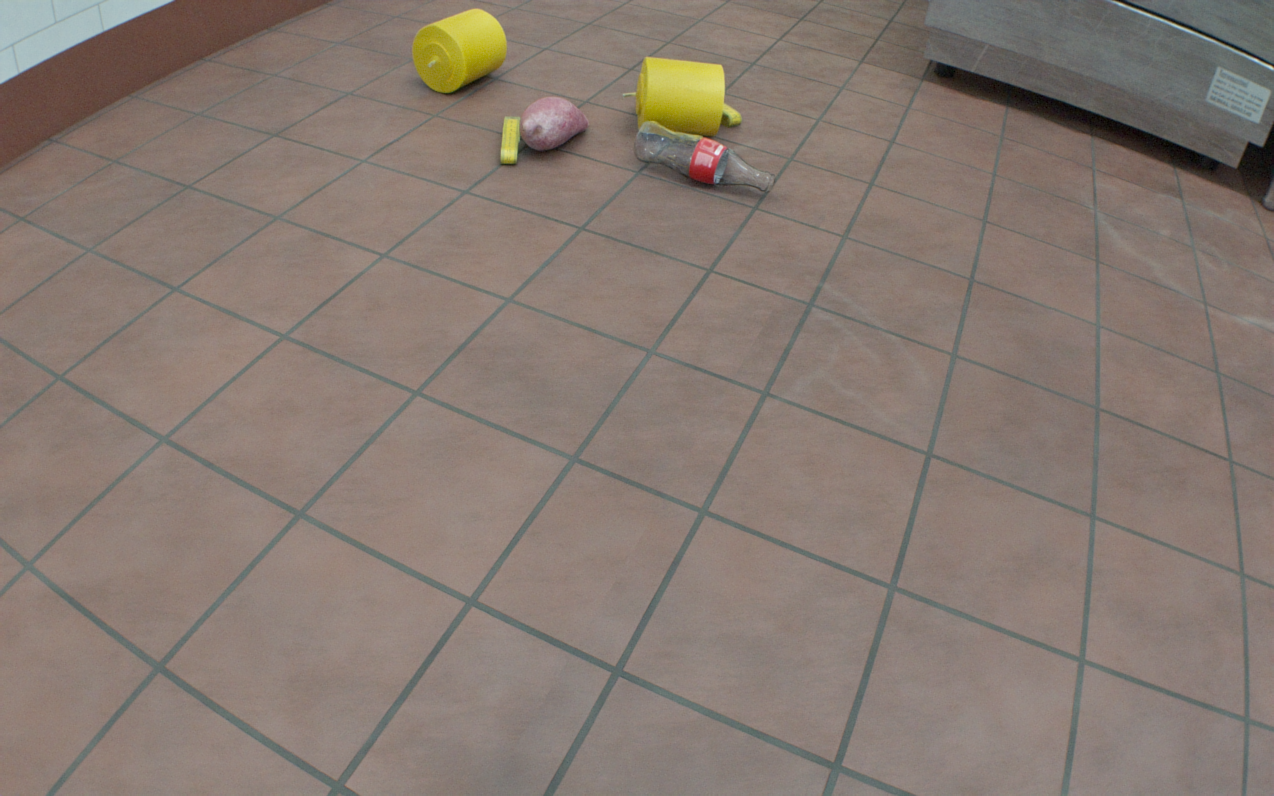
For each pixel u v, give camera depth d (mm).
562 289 831
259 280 806
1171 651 565
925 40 1532
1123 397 782
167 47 1153
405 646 534
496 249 873
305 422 672
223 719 481
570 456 669
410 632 542
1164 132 1242
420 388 712
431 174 980
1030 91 1396
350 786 461
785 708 523
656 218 943
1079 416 755
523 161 1019
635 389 732
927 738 511
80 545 559
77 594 529
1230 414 779
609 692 523
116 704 476
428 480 639
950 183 1081
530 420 695
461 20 1120
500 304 805
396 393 705
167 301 772
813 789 483
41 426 639
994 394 768
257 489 616
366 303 791
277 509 605
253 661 513
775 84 1272
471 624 551
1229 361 849
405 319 778
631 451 678
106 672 491
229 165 972
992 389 773
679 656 546
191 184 936
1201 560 632
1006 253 961
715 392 738
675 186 1001
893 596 593
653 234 918
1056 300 898
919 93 1313
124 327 740
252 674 506
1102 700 534
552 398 716
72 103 1033
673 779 483
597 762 488
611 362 756
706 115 1053
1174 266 991
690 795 476
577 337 778
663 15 1477
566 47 1317
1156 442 737
